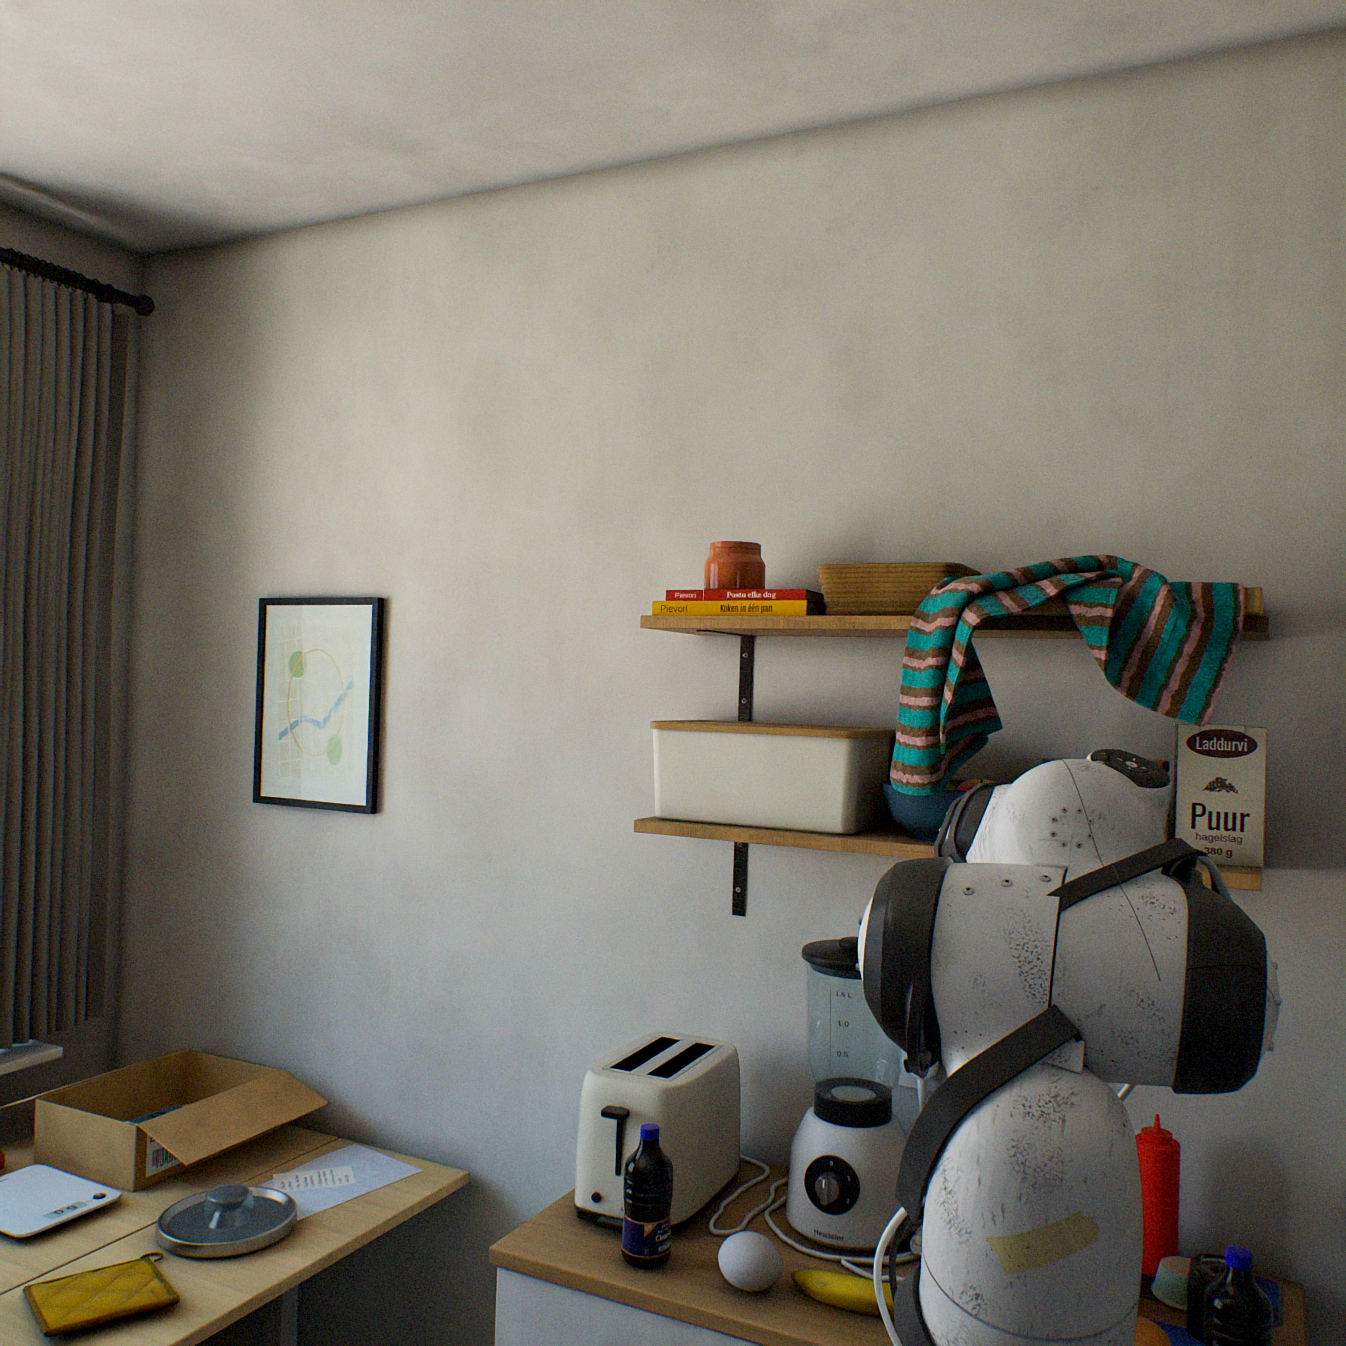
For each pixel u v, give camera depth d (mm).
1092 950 611
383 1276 2120
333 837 2193
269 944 2258
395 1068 2118
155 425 2427
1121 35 1520
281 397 2274
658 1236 1445
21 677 2132
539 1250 1488
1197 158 1560
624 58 1614
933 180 1716
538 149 1897
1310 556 1491
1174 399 1566
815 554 1785
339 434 2207
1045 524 1636
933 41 1548
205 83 1719
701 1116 1586
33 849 2163
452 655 2081
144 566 2432
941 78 1640
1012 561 1655
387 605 2148
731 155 1861
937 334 1709
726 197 1863
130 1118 2164
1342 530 1476
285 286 2275
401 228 2152
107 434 2298
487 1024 2032
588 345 1970
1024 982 616
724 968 1837
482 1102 2033
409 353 2137
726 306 1859
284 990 2239
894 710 1726
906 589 1540
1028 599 1362
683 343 1891
